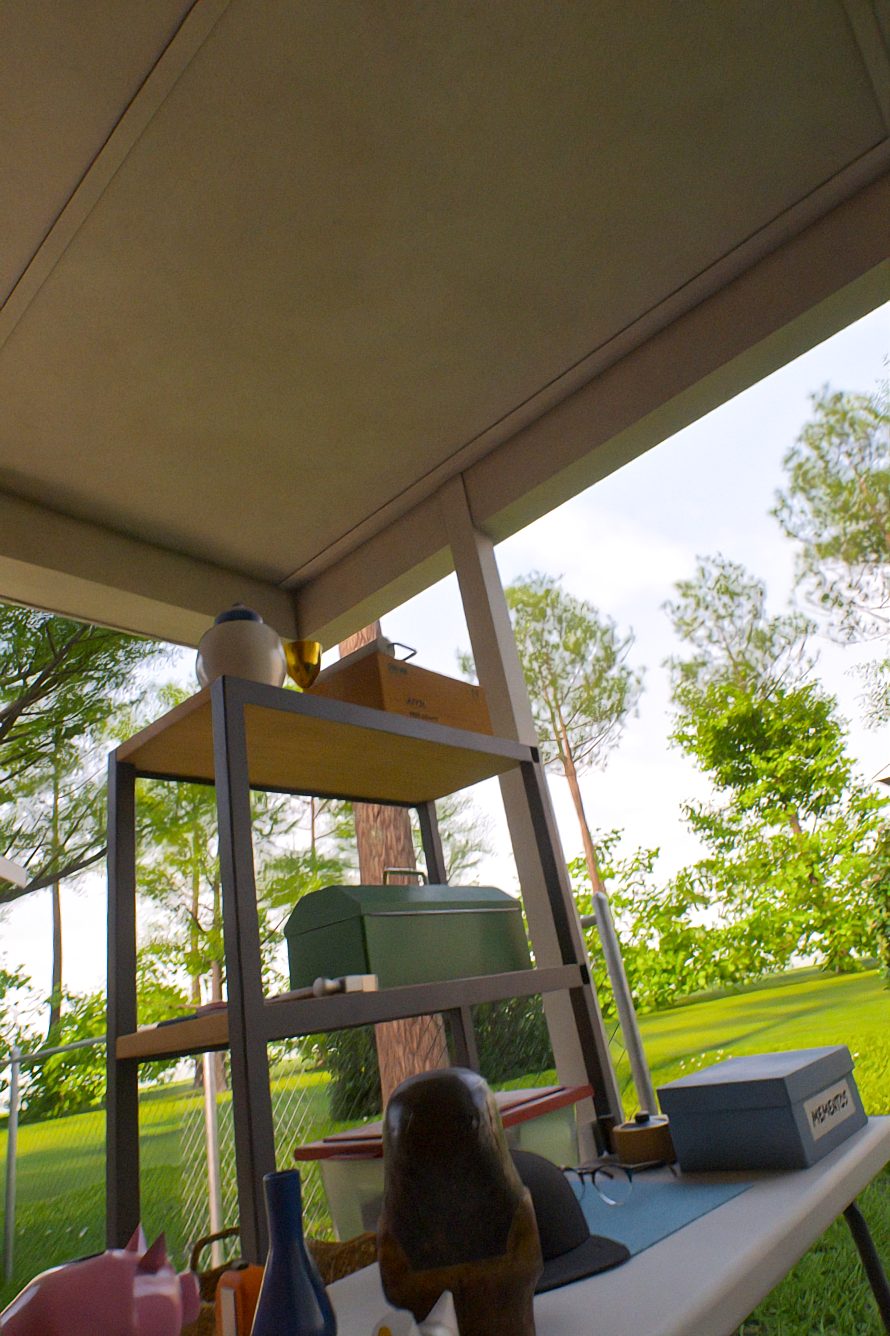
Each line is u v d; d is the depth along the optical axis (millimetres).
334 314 1879
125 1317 608
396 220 1684
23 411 1982
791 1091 1022
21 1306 600
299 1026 1007
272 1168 904
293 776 1547
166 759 1346
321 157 1534
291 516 2570
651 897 26736
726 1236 795
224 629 1323
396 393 2150
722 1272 705
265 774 1507
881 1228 2730
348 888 1343
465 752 1594
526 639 28611
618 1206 972
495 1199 650
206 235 1641
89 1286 615
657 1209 928
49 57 1301
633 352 2148
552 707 25386
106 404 2009
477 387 2181
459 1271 639
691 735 33601
